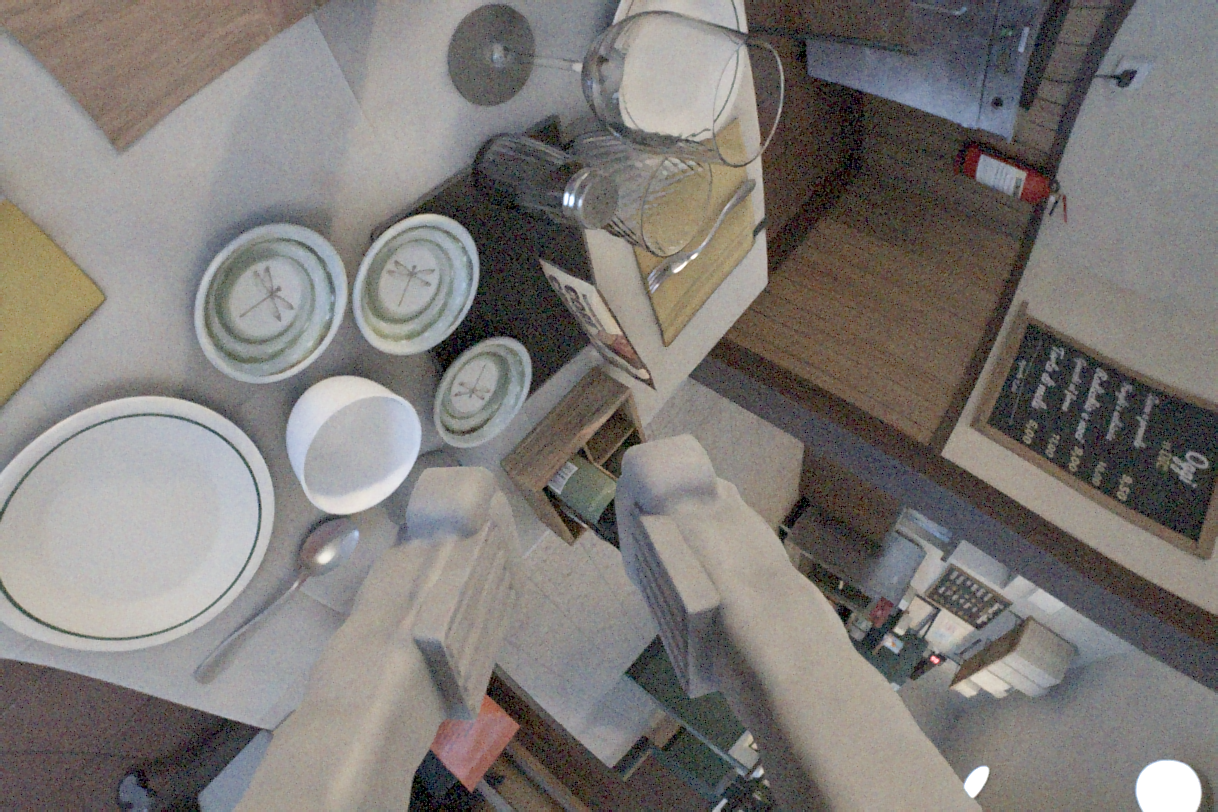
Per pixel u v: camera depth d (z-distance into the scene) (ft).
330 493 1.282
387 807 0.232
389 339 1.320
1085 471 5.186
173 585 1.188
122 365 0.941
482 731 1.369
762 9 5.708
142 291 0.917
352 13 0.951
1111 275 6.350
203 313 0.969
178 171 0.871
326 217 1.139
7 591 0.863
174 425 1.033
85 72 0.684
